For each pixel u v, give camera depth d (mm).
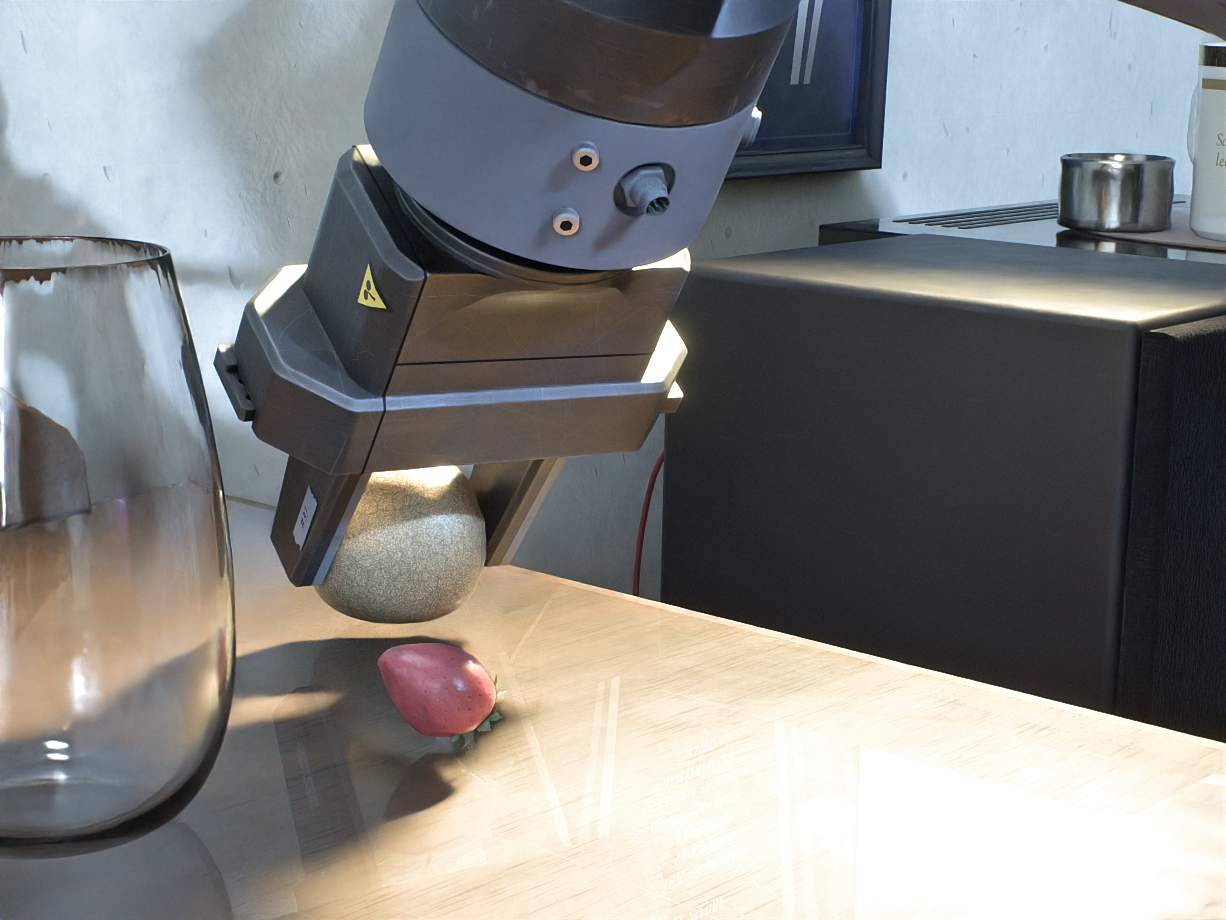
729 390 800
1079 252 871
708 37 488
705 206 539
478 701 525
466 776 533
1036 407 719
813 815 513
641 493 1047
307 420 557
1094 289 763
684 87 496
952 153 1200
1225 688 752
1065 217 965
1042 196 1276
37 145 772
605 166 506
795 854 490
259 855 483
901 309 747
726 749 556
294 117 856
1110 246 913
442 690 521
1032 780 539
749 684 608
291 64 851
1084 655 720
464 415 569
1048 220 1012
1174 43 1365
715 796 524
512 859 483
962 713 588
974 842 499
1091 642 718
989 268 815
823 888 471
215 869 475
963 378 735
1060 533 720
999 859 489
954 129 1198
